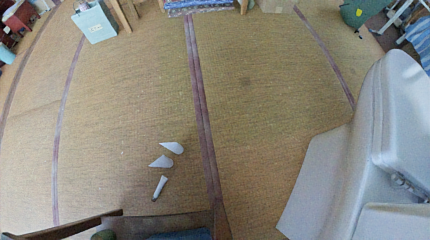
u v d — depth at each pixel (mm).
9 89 792
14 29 928
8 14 749
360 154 248
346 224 193
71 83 763
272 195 559
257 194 562
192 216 410
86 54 842
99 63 805
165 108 692
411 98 206
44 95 743
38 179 556
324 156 471
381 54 857
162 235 369
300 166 594
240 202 553
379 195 194
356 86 735
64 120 677
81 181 570
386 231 117
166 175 592
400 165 165
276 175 586
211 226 399
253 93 714
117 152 622
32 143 626
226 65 771
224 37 844
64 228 248
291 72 758
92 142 636
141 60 795
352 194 219
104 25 784
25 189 527
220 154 620
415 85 220
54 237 209
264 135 644
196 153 623
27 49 968
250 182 580
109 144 634
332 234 211
